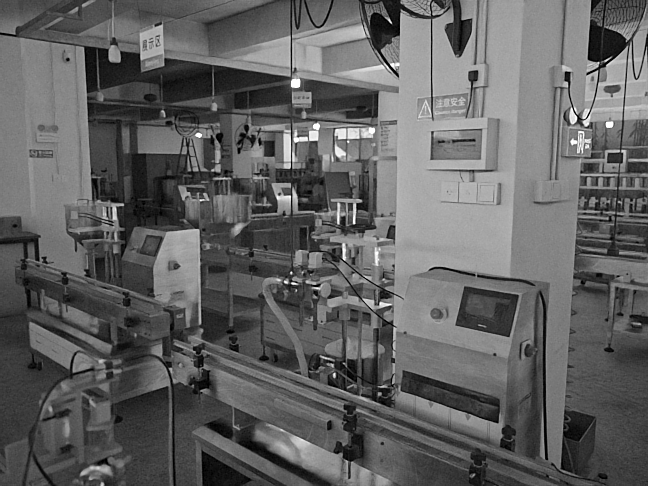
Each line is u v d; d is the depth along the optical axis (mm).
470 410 1926
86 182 6460
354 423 1942
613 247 4019
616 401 4021
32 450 885
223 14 6948
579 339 5468
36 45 5956
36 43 5954
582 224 8650
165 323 3459
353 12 5524
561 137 2338
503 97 2144
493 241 2228
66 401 988
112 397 3629
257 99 13656
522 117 2133
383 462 1920
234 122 14318
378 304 2236
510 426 1780
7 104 5972
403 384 2113
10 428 3564
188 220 6260
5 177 6028
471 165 2169
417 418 1936
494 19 2143
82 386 993
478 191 2221
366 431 1959
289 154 22875
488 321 1903
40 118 6055
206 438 2447
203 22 7341
